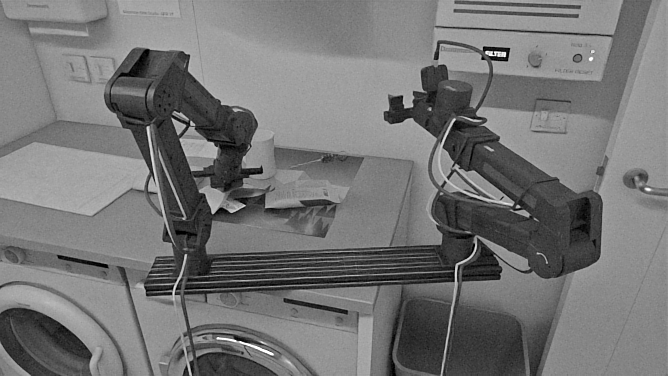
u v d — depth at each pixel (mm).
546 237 664
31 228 1109
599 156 1288
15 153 1454
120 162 1404
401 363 1581
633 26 1123
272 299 1071
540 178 710
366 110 1398
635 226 1142
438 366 1726
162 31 1445
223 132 923
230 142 975
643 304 1244
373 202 1217
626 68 1169
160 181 693
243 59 1421
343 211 1179
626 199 1113
